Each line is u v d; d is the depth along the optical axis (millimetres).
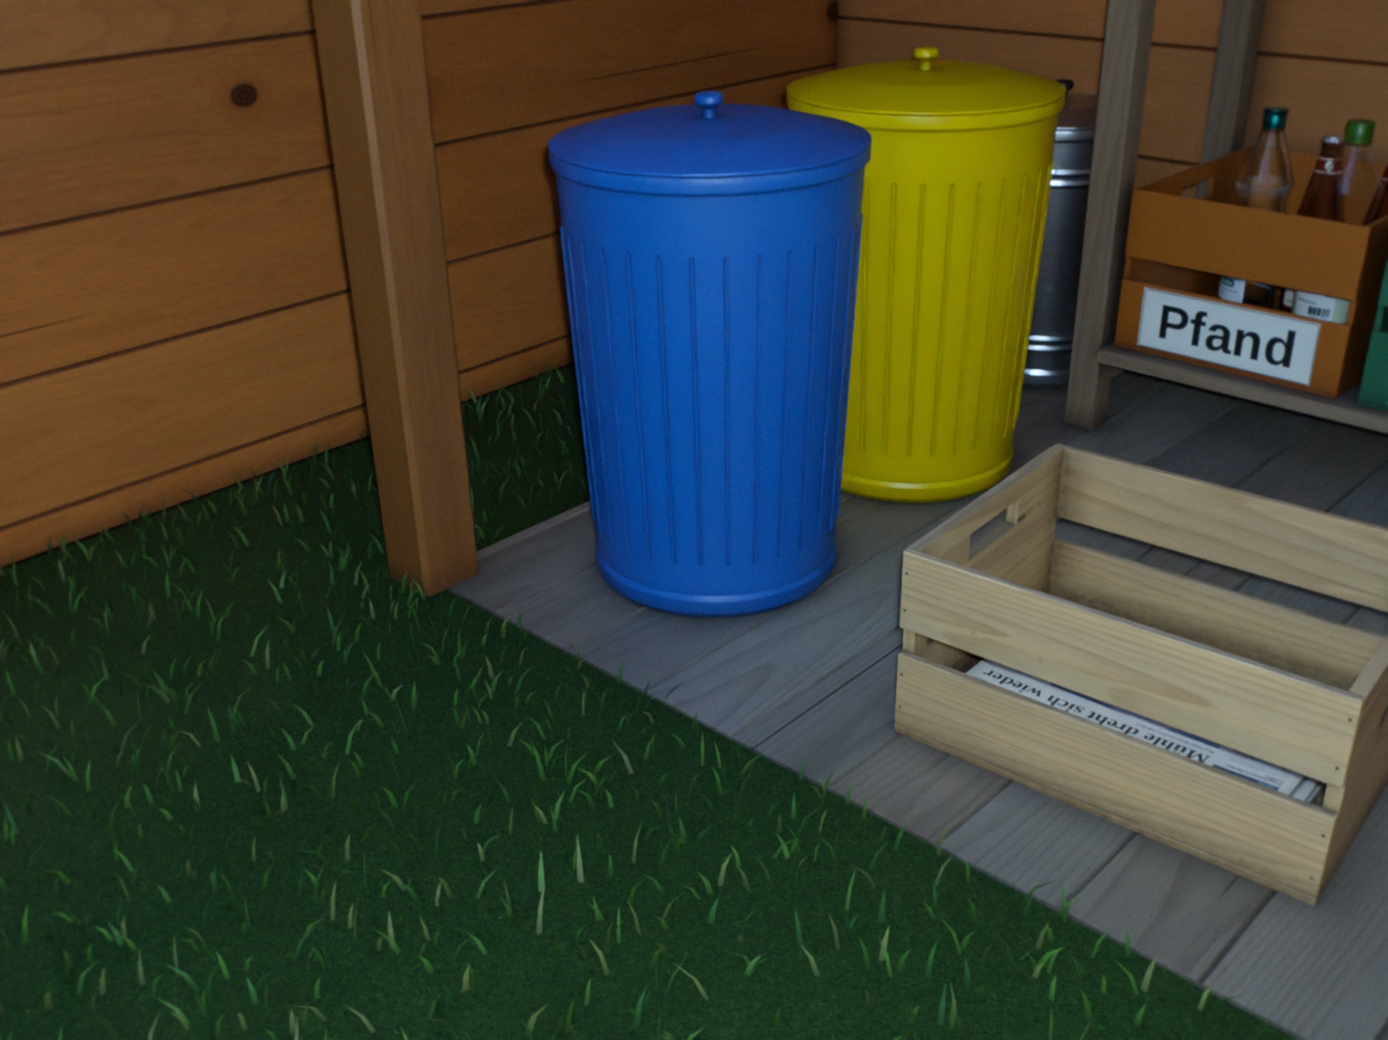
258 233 1824
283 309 1886
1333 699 1050
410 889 1152
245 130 1768
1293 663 1386
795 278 1384
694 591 1540
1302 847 1112
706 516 1490
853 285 1481
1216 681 1108
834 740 1344
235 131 1759
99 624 1567
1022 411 2080
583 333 1477
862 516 1776
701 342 1393
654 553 1533
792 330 1410
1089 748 1211
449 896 1161
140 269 1721
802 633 1523
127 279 1712
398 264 1445
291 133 1816
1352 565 1312
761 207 1332
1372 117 1979
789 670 1457
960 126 1564
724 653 1489
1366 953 1078
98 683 1430
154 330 1758
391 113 1386
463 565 1639
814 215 1365
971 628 1247
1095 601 1508
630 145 1369
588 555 1697
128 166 1672
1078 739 1215
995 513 1373
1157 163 2222
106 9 1600
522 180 2121
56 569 1690
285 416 1936
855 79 1662
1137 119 1830
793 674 1450
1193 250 1821
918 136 1576
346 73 1369
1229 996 1042
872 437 1775
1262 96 2074
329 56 1379
